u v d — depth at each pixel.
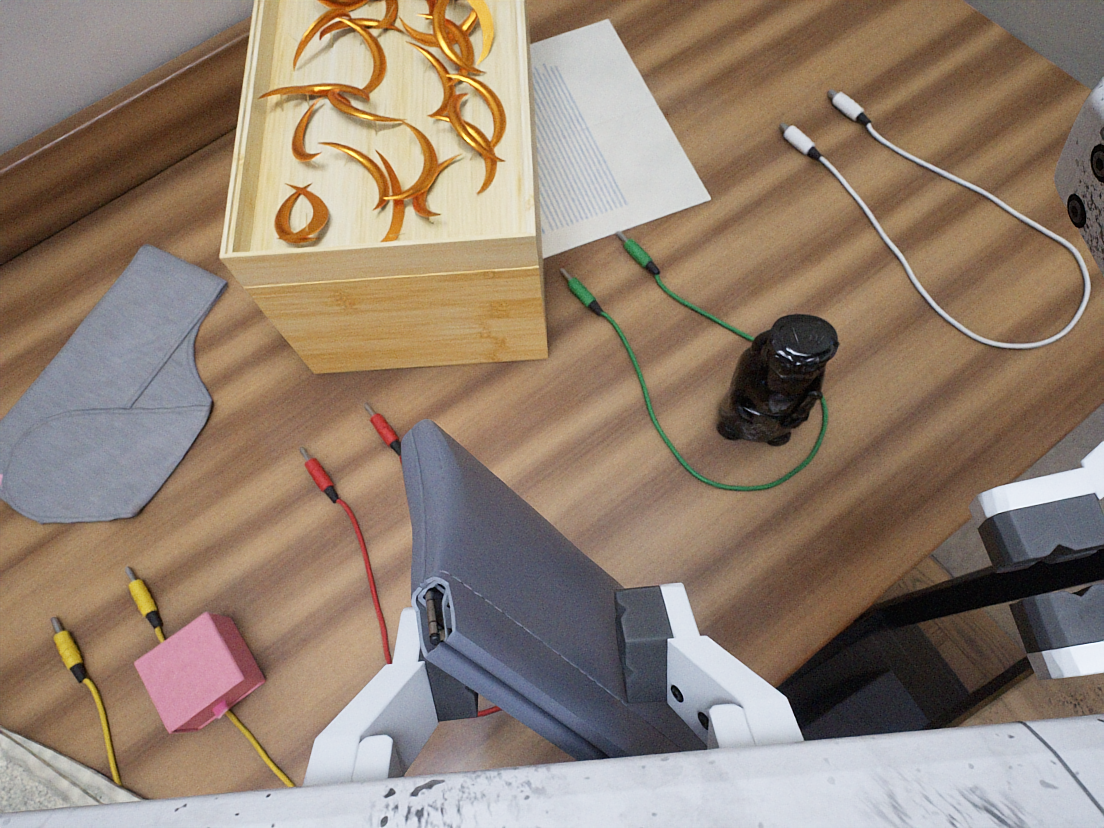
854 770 0.104
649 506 0.486
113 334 0.553
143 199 0.603
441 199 0.429
